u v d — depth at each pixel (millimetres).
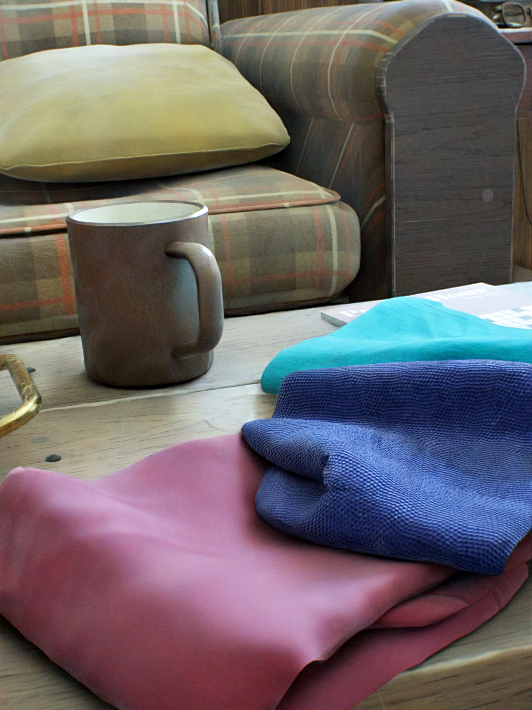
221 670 297
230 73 1364
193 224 582
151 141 1227
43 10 1503
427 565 351
